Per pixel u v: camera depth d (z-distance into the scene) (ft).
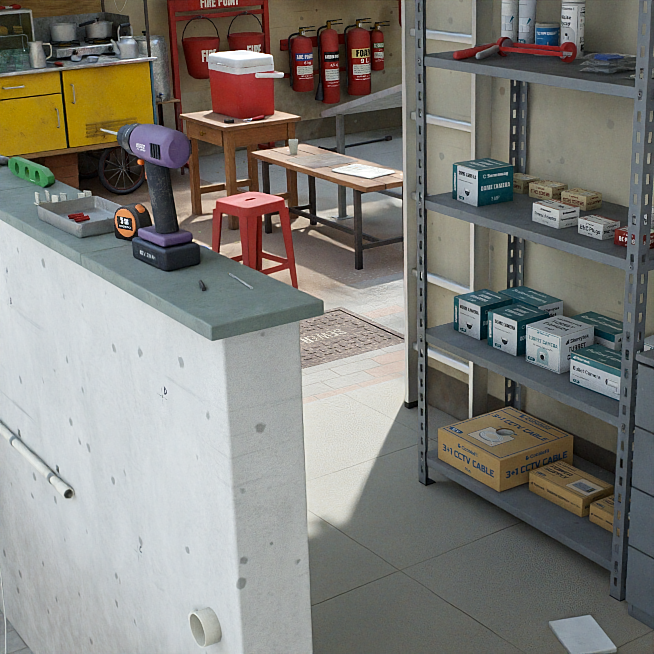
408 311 14.871
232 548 6.649
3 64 25.426
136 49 25.887
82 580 8.991
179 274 6.927
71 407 8.407
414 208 14.509
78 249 7.480
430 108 14.131
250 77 23.405
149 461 7.405
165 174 6.988
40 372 8.821
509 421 13.167
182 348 6.664
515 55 11.668
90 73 25.340
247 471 6.534
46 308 8.423
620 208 11.730
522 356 12.037
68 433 8.574
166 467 7.199
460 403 14.811
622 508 10.774
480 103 13.066
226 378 6.312
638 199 9.878
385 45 32.332
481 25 12.806
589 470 12.794
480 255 13.621
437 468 13.069
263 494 6.631
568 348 11.562
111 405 7.752
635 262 10.046
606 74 10.357
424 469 13.260
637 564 10.530
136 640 8.265
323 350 17.283
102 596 8.679
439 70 13.854
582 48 11.318
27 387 9.155
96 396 7.948
